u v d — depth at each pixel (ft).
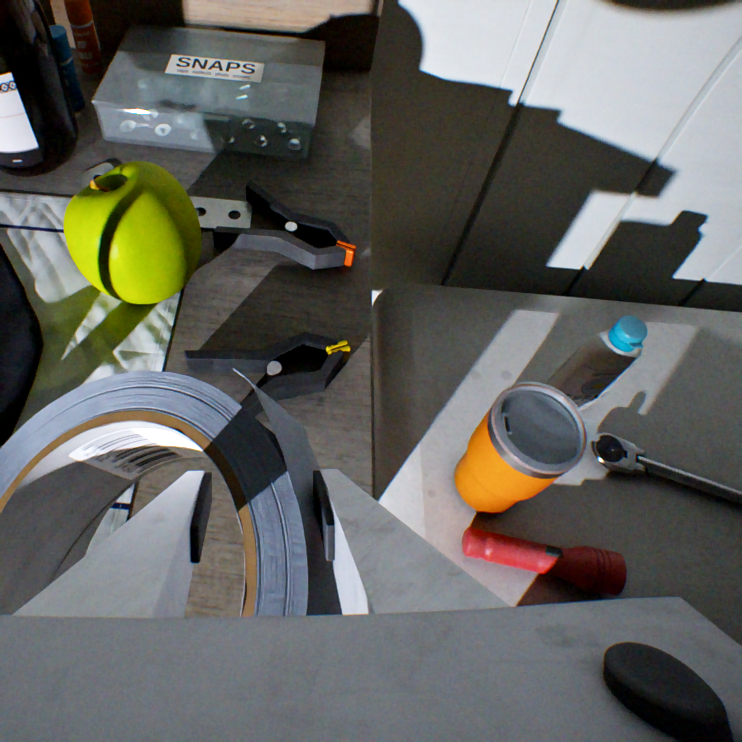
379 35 2.054
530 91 2.181
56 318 1.389
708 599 1.954
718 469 2.227
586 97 2.168
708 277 2.924
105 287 1.280
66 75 1.714
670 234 2.695
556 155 2.400
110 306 1.413
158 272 1.253
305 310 1.426
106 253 1.202
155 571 0.317
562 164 2.434
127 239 1.190
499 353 2.520
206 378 1.308
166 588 0.308
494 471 1.794
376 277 3.154
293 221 1.525
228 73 1.746
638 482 2.193
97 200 1.198
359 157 1.765
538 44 2.021
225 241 1.517
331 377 1.296
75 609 0.273
